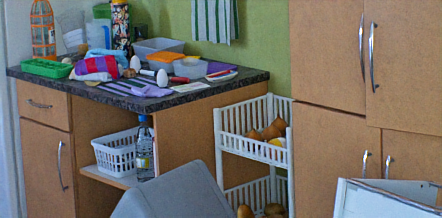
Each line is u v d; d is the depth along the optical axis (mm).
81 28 4908
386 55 3425
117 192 4872
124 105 4276
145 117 4468
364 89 3608
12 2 4930
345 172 3734
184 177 3492
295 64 3829
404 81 3404
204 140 4407
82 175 4744
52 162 4822
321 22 3703
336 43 3668
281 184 4625
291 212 4093
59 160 4710
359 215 3033
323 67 3731
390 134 3556
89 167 4732
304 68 3799
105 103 4371
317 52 3740
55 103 4725
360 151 3666
